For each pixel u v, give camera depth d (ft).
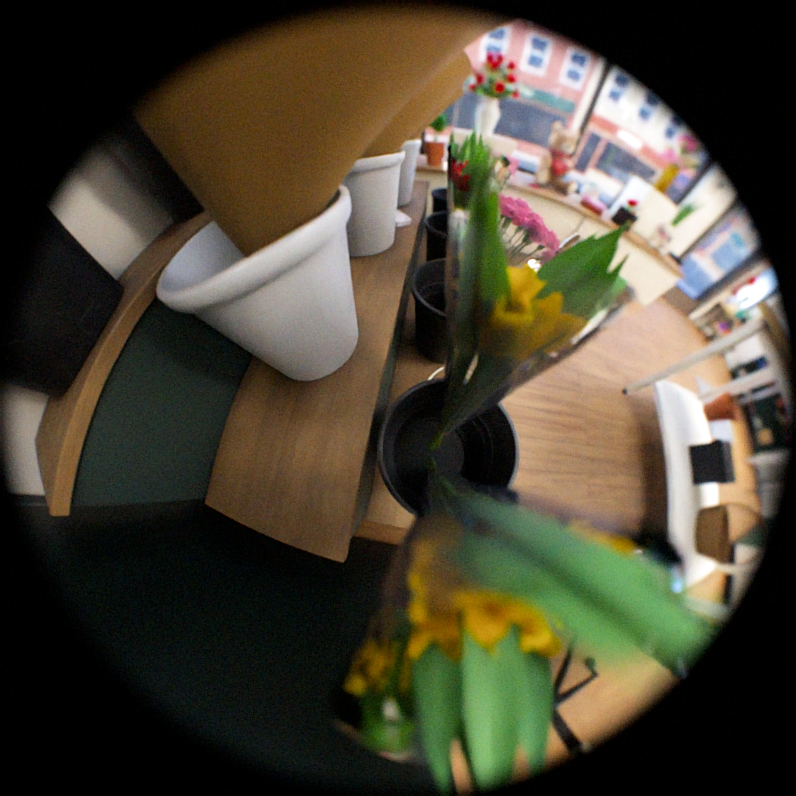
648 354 2.706
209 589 0.528
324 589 0.866
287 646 0.422
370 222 1.202
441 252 1.895
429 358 1.981
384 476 0.918
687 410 1.573
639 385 2.058
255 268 0.359
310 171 0.272
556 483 2.008
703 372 2.562
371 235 1.316
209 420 0.892
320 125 0.172
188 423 0.753
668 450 1.435
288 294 0.507
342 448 0.967
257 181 0.240
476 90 1.351
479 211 0.294
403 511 1.541
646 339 2.861
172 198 0.485
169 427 0.643
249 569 0.807
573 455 2.113
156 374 0.556
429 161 2.467
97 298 0.289
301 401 1.057
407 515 1.528
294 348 0.744
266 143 0.168
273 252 0.357
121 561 0.336
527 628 0.201
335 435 0.990
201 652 0.242
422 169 2.489
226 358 0.961
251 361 1.164
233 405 1.057
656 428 2.136
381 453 0.956
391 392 1.908
